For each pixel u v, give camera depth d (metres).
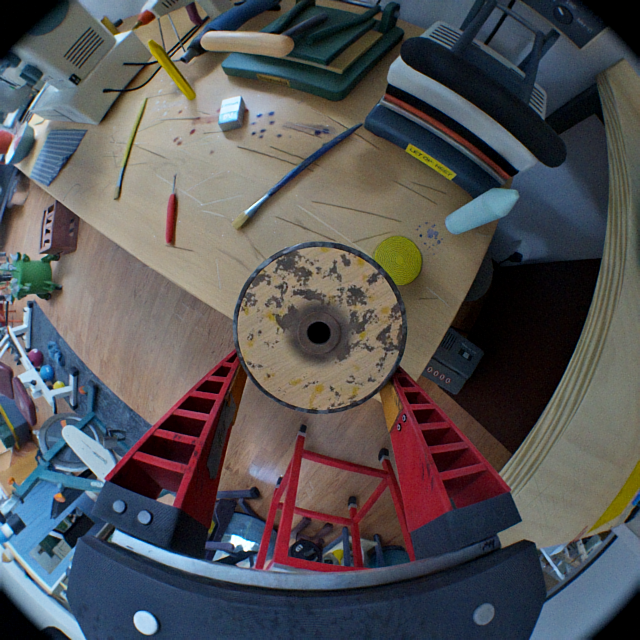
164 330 1.013
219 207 0.227
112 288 0.989
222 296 0.240
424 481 0.062
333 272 0.095
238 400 0.102
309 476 1.107
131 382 1.064
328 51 0.149
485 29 0.111
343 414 1.046
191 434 0.078
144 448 0.057
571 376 0.100
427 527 0.052
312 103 0.205
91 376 1.066
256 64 0.172
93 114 0.167
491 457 1.081
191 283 0.239
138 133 0.208
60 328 1.040
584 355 0.095
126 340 1.028
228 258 0.235
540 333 0.501
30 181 0.856
